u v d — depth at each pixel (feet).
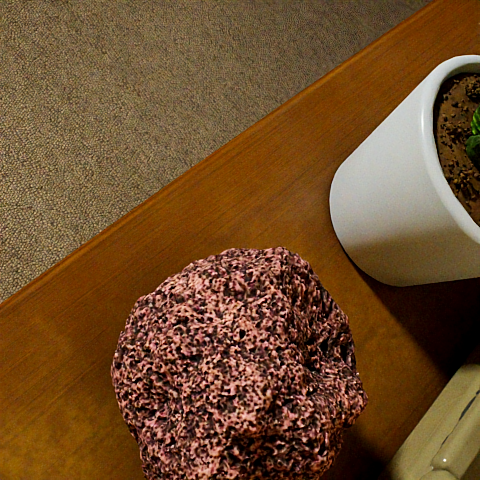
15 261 3.147
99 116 3.529
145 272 0.749
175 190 0.791
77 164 3.407
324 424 0.581
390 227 0.775
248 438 0.570
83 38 3.608
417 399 0.862
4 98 3.329
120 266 0.738
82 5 3.658
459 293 0.940
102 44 3.648
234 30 4.063
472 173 0.696
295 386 0.586
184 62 3.846
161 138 3.653
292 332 0.612
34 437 0.653
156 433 0.602
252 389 0.567
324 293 0.683
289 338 0.610
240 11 4.123
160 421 0.609
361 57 0.980
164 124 3.684
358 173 0.814
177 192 0.792
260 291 0.624
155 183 3.567
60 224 3.288
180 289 0.635
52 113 3.420
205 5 4.020
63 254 3.255
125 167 3.517
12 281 3.117
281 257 0.656
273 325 0.602
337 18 4.464
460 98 0.741
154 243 0.763
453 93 0.742
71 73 3.524
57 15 3.577
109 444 0.683
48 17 3.550
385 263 0.824
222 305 0.620
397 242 0.781
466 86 0.753
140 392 0.615
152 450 0.602
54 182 3.330
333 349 0.668
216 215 0.806
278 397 0.573
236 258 0.658
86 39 3.614
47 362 0.678
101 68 3.607
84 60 3.576
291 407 0.576
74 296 0.708
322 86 0.931
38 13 3.531
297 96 0.911
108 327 0.715
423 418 0.806
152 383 0.610
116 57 3.665
